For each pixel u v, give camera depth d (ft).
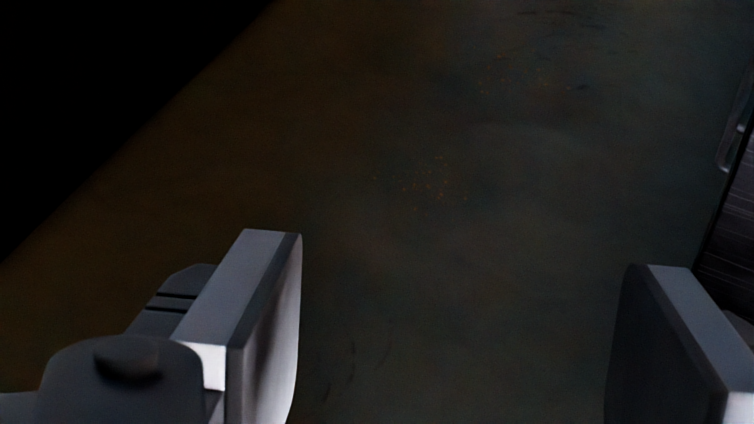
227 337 0.262
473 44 6.963
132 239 5.490
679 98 6.595
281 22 7.090
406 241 5.544
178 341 0.257
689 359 0.273
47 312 5.089
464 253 5.491
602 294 5.300
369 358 4.948
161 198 5.735
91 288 5.219
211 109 6.344
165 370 0.232
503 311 5.195
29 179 4.963
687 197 5.881
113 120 5.496
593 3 7.423
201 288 0.333
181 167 5.934
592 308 5.226
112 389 0.220
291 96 6.465
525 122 6.345
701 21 7.310
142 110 5.742
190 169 5.923
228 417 0.262
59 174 5.193
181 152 6.033
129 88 5.533
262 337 0.288
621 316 0.366
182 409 0.214
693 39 7.126
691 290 0.329
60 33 4.786
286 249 0.341
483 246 5.534
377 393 4.795
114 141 5.980
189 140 6.116
